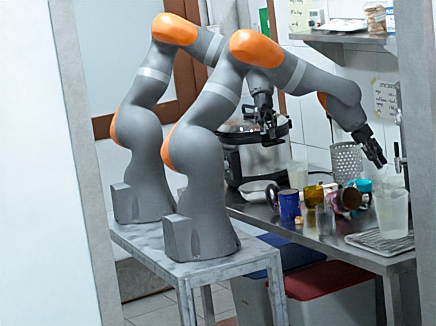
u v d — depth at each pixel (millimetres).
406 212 3338
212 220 3473
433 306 2459
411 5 2282
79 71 1850
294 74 3589
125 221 4033
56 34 1820
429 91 2296
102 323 1943
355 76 4136
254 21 5683
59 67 1832
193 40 4018
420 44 2284
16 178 1827
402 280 4161
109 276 1935
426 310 2488
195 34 4019
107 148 5348
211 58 4042
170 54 4102
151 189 4019
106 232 1919
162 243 3723
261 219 3844
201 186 3430
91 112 5283
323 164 4501
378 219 3362
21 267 1854
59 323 1905
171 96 5485
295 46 4494
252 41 3509
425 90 2305
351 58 4133
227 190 4332
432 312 2468
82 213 1896
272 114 4316
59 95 1843
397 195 3495
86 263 1913
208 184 3431
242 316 4488
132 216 4034
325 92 3600
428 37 2273
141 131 3945
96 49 5248
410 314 4164
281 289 3499
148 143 3958
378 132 4081
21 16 1790
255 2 5669
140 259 3707
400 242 3307
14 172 1823
